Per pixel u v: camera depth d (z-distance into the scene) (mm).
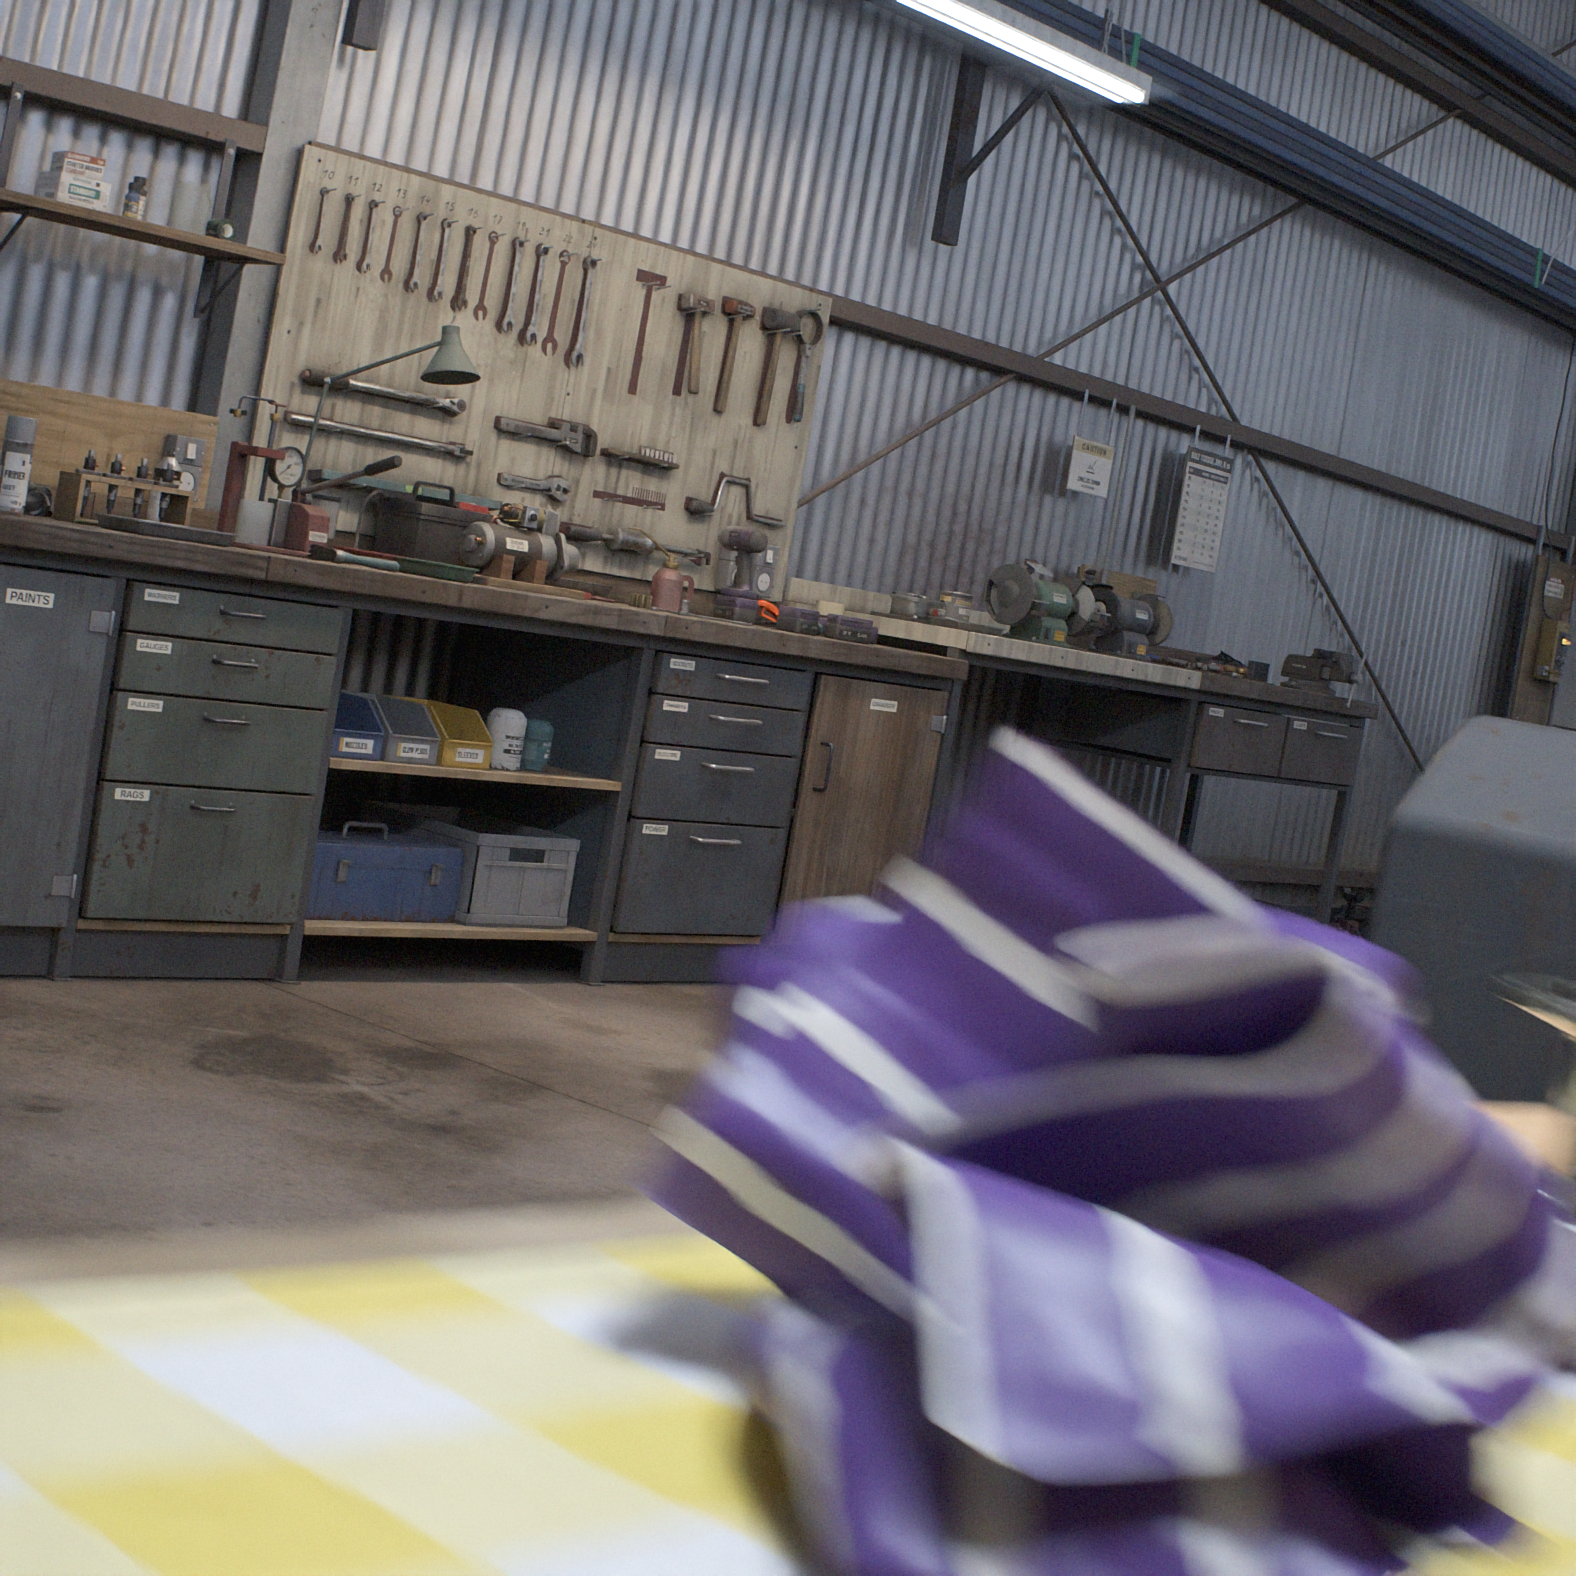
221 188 5912
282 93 6001
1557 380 11443
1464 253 9771
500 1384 345
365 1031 5260
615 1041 5648
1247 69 9163
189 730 5309
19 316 5716
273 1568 267
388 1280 385
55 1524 266
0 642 4930
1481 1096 2137
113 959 5320
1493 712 11491
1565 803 2150
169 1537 270
